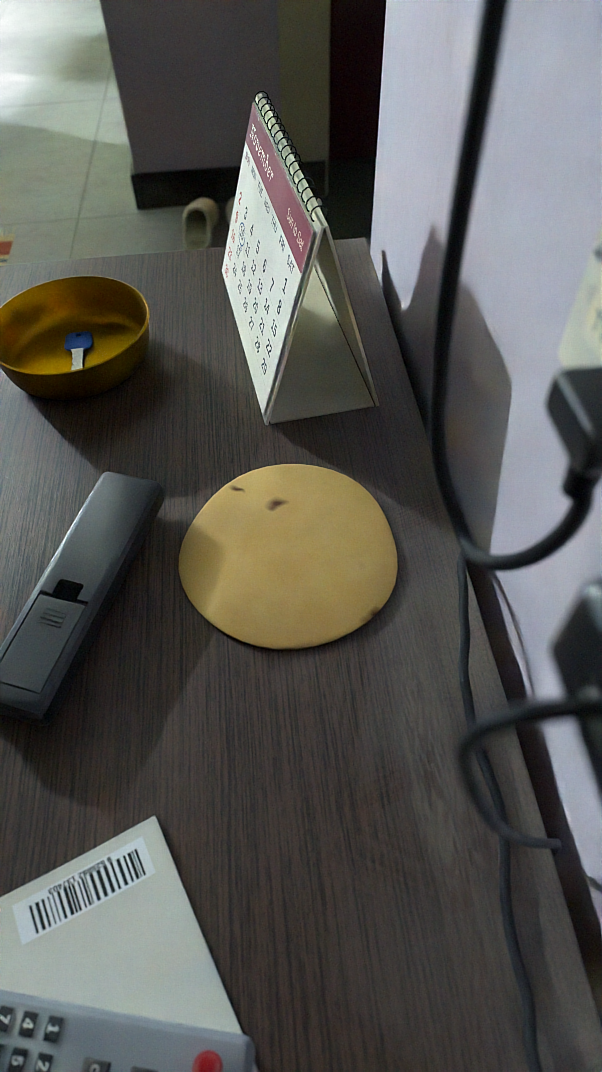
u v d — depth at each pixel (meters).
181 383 0.519
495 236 0.353
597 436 0.149
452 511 0.257
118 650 0.382
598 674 0.115
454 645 0.381
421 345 0.533
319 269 0.563
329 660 0.376
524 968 0.281
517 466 0.356
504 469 0.376
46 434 0.488
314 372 0.521
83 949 0.292
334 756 0.344
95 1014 0.263
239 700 0.363
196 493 0.451
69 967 0.287
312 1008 0.278
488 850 0.315
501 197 0.339
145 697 0.364
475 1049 0.269
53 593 0.383
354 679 0.369
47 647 0.361
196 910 0.301
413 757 0.343
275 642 0.379
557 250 0.285
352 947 0.292
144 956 0.289
